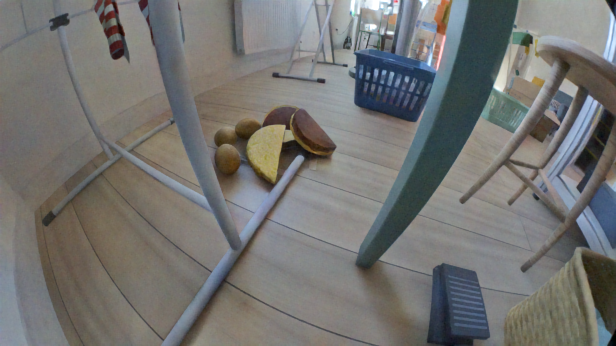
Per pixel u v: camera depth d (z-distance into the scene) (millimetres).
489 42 67
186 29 705
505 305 192
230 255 284
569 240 235
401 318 225
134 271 253
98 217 323
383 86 717
